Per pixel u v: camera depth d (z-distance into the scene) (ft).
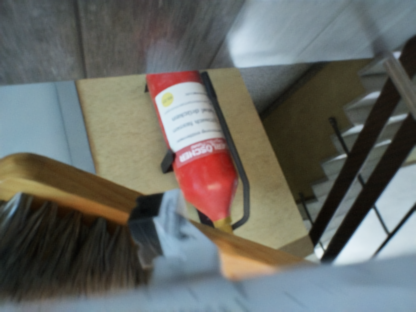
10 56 1.201
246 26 1.562
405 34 2.424
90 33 1.229
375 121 6.648
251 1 1.378
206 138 2.012
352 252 13.111
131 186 2.274
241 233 2.450
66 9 1.073
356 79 7.062
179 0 1.219
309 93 8.607
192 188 1.957
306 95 8.739
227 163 2.021
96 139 2.317
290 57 2.117
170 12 1.270
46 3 1.021
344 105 7.481
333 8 1.674
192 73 2.207
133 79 2.650
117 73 1.582
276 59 2.072
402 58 5.807
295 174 10.062
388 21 2.079
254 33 1.654
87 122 2.344
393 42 2.510
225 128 2.113
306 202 9.746
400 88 2.617
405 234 10.559
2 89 2.539
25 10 1.019
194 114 2.055
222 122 2.127
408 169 9.930
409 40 5.617
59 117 2.623
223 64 1.886
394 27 2.214
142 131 2.485
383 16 1.979
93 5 1.096
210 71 3.013
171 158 2.028
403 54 5.773
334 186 8.259
